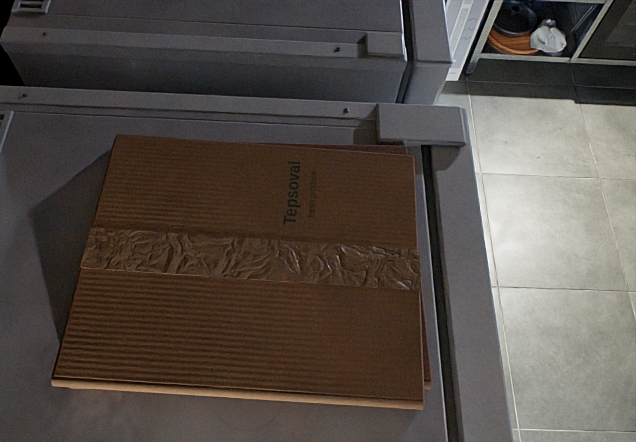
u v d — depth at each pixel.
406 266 0.643
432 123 0.761
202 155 0.700
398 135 0.748
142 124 0.750
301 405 0.591
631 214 2.763
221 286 0.621
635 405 2.328
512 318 2.479
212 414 0.582
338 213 0.671
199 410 0.584
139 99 0.767
